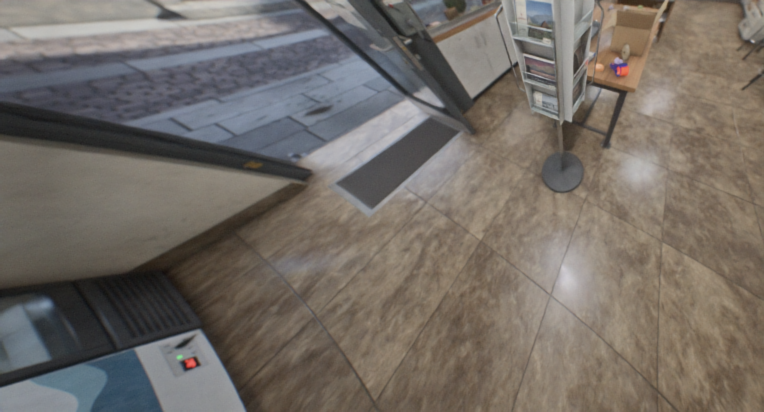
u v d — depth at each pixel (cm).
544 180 157.6
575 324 105.5
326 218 146.5
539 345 101.6
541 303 110.7
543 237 131.4
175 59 287.5
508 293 113.8
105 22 345.8
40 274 116.7
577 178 157.7
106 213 118.6
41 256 115.0
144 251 129.4
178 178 125.9
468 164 171.2
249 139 198.0
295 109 224.5
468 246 129.5
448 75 182.8
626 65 111.4
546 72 62.7
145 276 128.1
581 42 67.8
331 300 118.0
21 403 87.8
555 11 43.8
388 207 148.8
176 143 129.5
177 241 134.5
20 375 93.3
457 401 94.1
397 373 100.0
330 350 106.8
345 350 106.2
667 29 356.8
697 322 106.6
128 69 270.8
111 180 115.8
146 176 120.3
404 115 215.5
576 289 114.0
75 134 112.4
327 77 265.9
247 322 116.9
